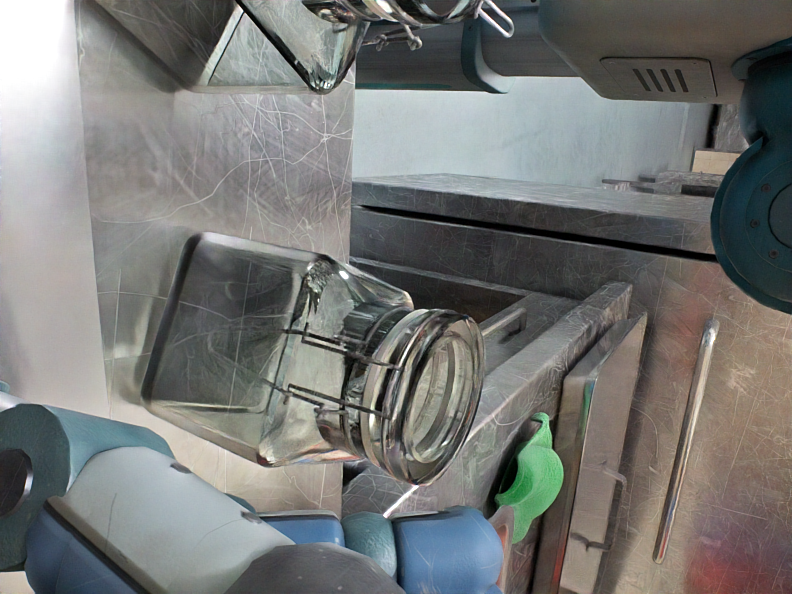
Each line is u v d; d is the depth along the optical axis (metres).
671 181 5.345
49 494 0.055
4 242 0.104
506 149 2.619
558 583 0.704
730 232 0.299
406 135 1.891
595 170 4.039
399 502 0.366
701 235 0.928
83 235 0.116
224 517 0.055
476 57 0.540
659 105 5.699
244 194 0.206
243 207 0.207
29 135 0.104
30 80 0.102
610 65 0.347
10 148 0.101
